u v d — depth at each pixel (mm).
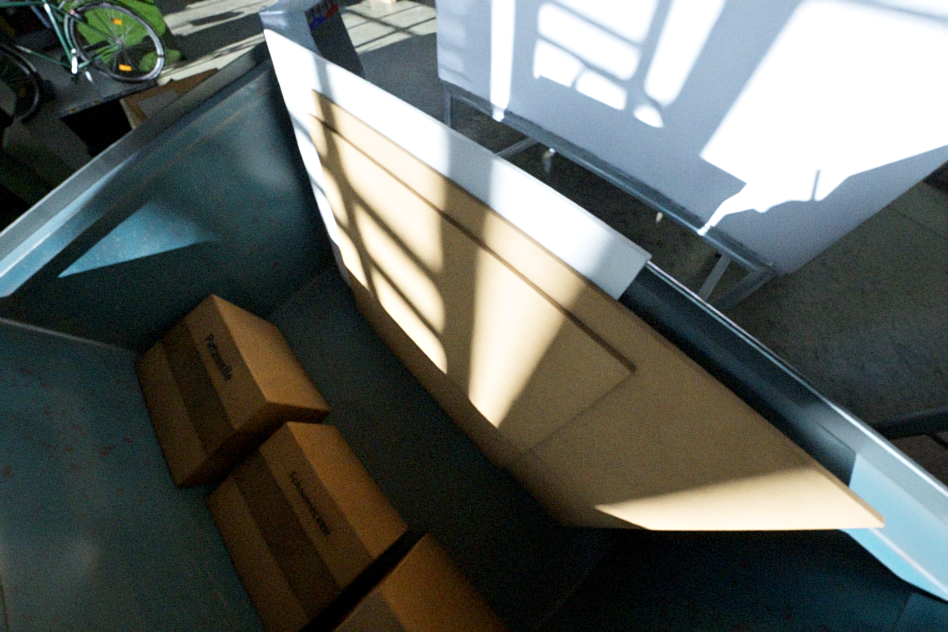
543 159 2073
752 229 679
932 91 372
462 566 385
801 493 115
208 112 307
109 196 288
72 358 326
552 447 274
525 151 2116
